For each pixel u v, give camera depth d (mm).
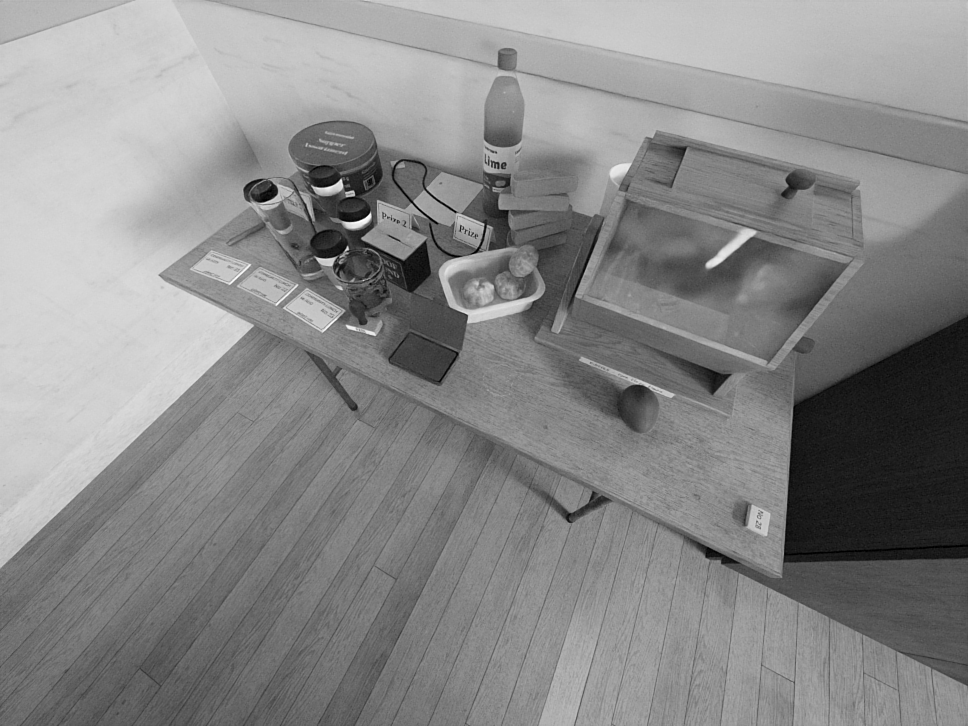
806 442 889
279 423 1297
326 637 982
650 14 545
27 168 814
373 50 780
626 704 918
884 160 553
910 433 650
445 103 799
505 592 1039
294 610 1012
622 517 1146
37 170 828
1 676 934
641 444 545
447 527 1126
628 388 544
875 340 775
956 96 475
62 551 1082
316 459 1231
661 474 522
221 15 883
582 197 825
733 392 573
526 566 1073
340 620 1002
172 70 970
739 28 515
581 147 741
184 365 1316
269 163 1256
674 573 1068
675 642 984
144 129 967
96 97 865
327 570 1063
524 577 1059
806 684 941
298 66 897
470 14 649
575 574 1064
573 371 609
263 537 1106
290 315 664
